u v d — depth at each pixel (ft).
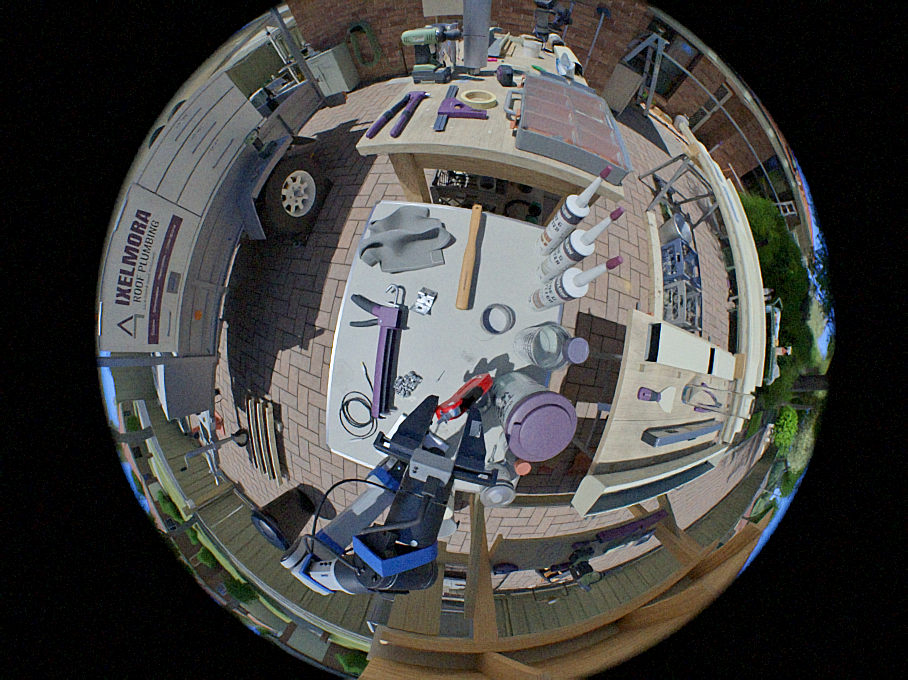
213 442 2.216
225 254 2.145
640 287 4.043
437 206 1.744
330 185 4.109
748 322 1.208
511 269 1.709
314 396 3.890
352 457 1.608
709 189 2.162
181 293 1.204
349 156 4.290
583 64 2.659
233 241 2.258
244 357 3.931
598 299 4.022
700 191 4.388
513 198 3.400
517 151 1.162
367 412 1.638
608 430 1.315
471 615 0.804
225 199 1.657
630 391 1.320
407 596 1.052
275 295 4.036
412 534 0.413
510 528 3.680
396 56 3.427
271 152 1.935
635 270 4.075
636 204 4.193
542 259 1.715
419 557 0.362
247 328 3.985
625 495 1.206
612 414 1.336
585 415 3.875
